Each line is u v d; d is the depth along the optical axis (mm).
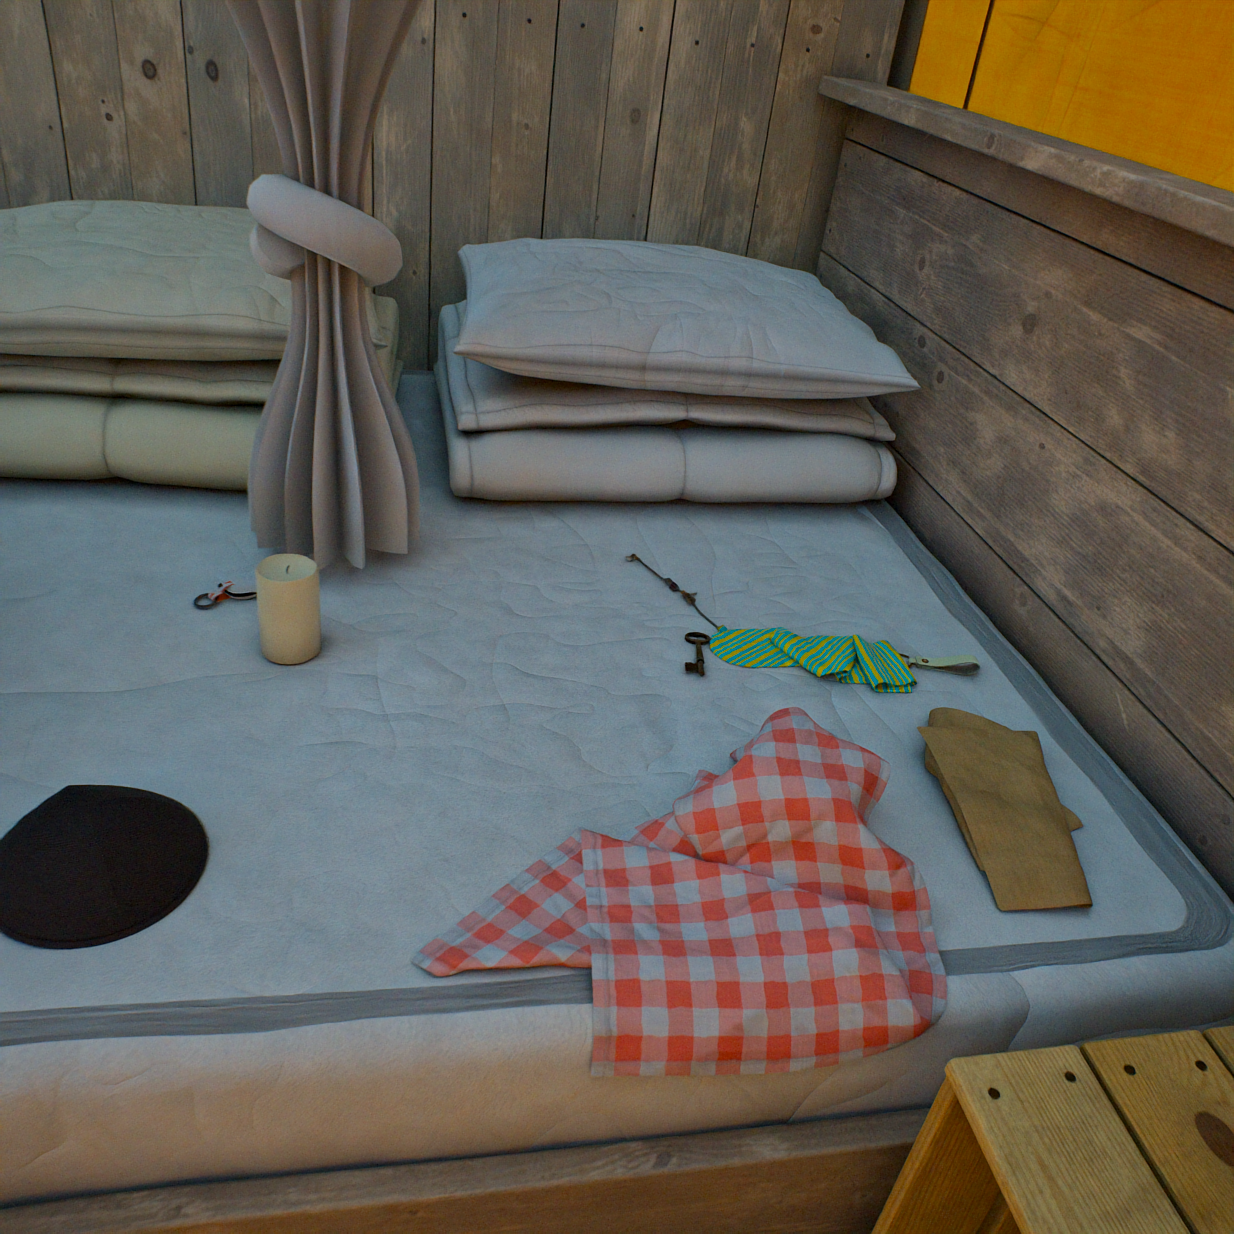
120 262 1253
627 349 1353
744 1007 773
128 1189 732
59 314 1198
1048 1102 672
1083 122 1333
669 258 1564
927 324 1535
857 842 837
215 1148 727
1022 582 1297
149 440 1285
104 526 1249
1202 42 1136
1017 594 1304
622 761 996
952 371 1464
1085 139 1330
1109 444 1137
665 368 1369
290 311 1267
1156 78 1204
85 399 1298
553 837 899
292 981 741
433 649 1111
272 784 911
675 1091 787
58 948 737
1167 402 1050
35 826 759
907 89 1800
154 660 1043
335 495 1168
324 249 1014
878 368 1416
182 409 1316
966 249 1430
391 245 1056
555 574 1288
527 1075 744
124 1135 700
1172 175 1058
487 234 1829
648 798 954
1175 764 1036
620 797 951
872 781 884
